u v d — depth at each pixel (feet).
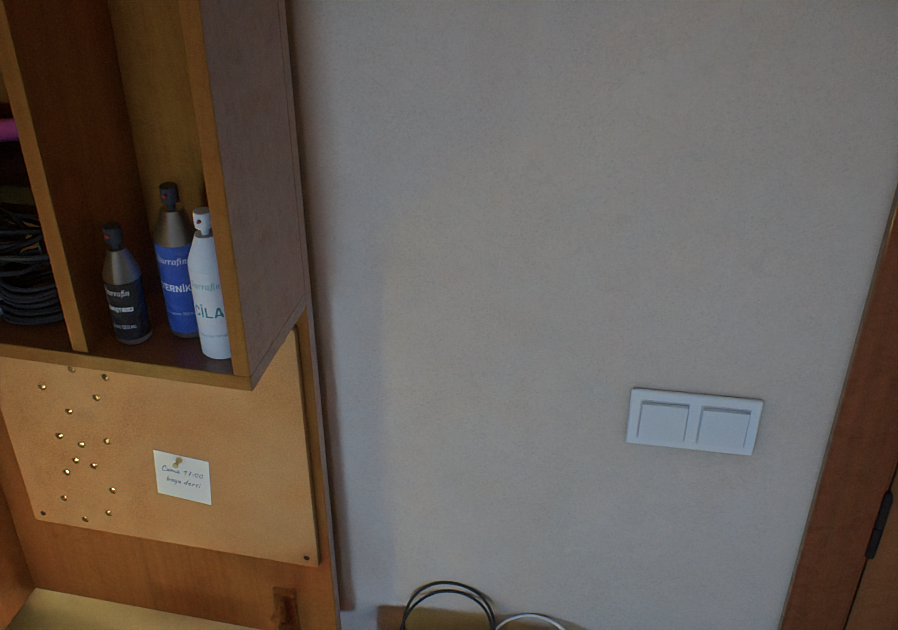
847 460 3.848
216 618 4.806
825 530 4.056
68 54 3.009
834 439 3.807
